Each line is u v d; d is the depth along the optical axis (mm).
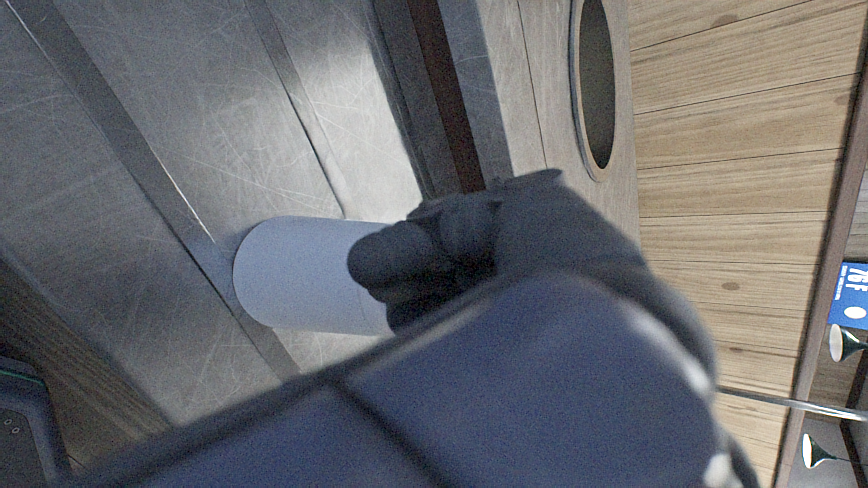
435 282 88
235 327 171
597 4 513
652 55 773
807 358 928
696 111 785
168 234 149
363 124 235
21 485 476
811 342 902
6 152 114
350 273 72
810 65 663
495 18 257
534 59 320
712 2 684
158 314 147
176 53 150
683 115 803
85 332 130
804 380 962
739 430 1177
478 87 266
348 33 224
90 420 710
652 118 834
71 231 126
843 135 690
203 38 158
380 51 245
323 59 209
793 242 823
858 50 624
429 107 293
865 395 4776
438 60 283
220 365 166
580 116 424
